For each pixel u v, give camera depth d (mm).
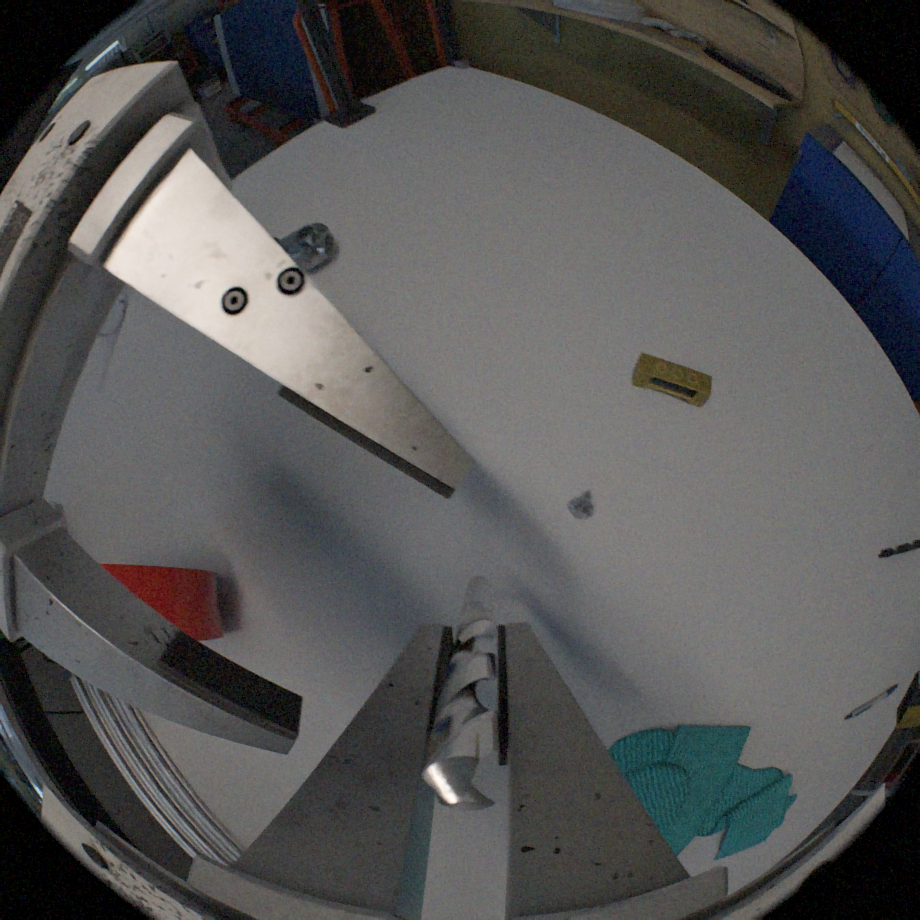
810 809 156
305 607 304
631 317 335
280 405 354
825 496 268
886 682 187
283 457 340
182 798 242
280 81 1310
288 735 69
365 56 1227
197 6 1068
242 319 57
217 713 64
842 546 253
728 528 278
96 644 55
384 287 373
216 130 2141
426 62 1419
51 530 65
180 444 360
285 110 1530
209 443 355
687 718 242
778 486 279
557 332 339
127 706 276
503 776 250
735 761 215
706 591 268
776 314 318
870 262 392
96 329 75
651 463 300
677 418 306
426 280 369
